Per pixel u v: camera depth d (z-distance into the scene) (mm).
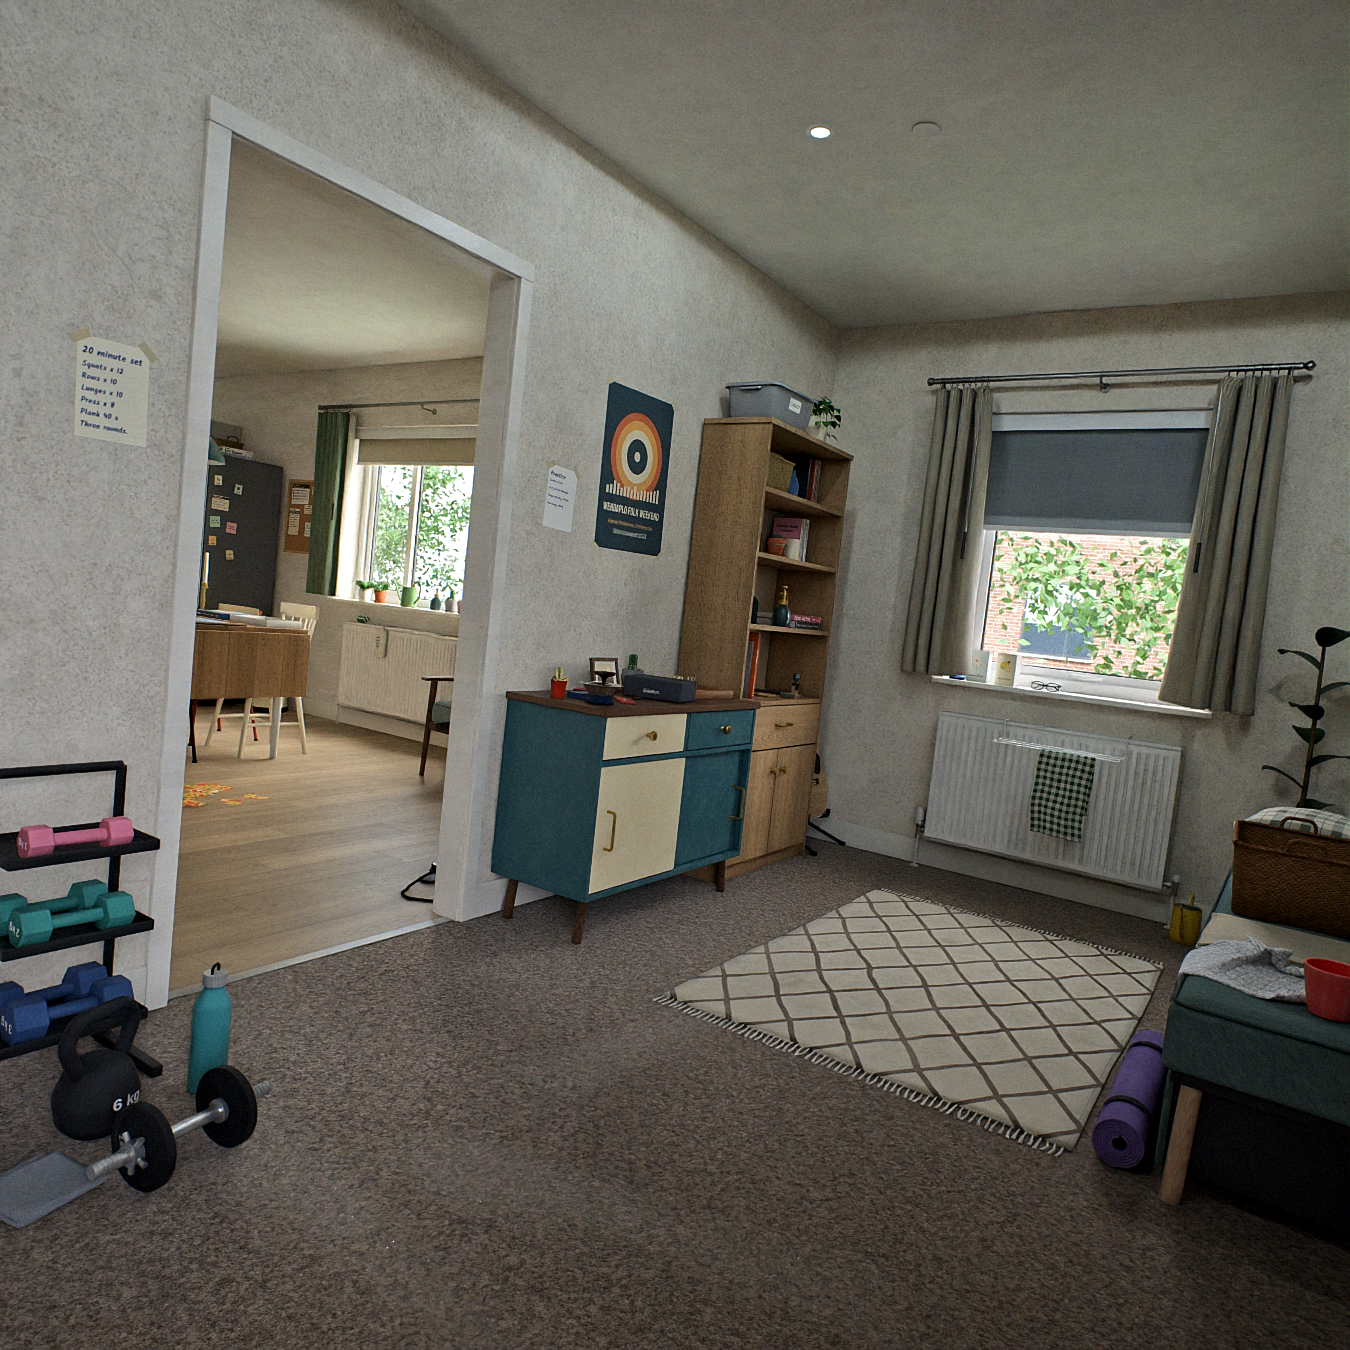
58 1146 1736
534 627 3257
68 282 1963
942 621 4376
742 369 4142
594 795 2953
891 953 3252
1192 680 3899
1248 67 2396
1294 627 3779
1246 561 3741
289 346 6551
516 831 3132
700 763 3491
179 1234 1545
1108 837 4034
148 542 2161
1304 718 3759
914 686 4636
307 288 5152
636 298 3484
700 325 3840
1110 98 2593
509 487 3050
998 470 4495
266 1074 2058
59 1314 1359
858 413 4801
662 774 3254
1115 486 4212
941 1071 2407
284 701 7185
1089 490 4271
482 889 3187
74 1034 1721
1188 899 3981
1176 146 2798
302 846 3776
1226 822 3906
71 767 1993
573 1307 1479
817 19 2391
